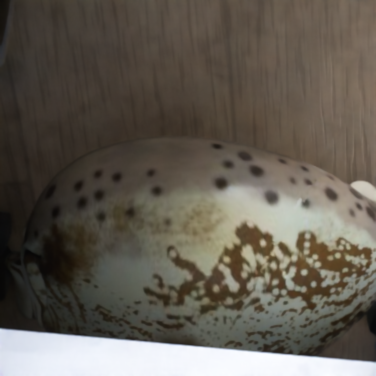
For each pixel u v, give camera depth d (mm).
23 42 148
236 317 123
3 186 161
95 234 125
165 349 103
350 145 150
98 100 151
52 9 144
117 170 127
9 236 151
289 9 141
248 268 122
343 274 127
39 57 148
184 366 99
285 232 123
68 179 131
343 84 145
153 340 126
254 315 124
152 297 123
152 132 153
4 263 144
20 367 96
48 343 101
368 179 153
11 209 163
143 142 131
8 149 157
